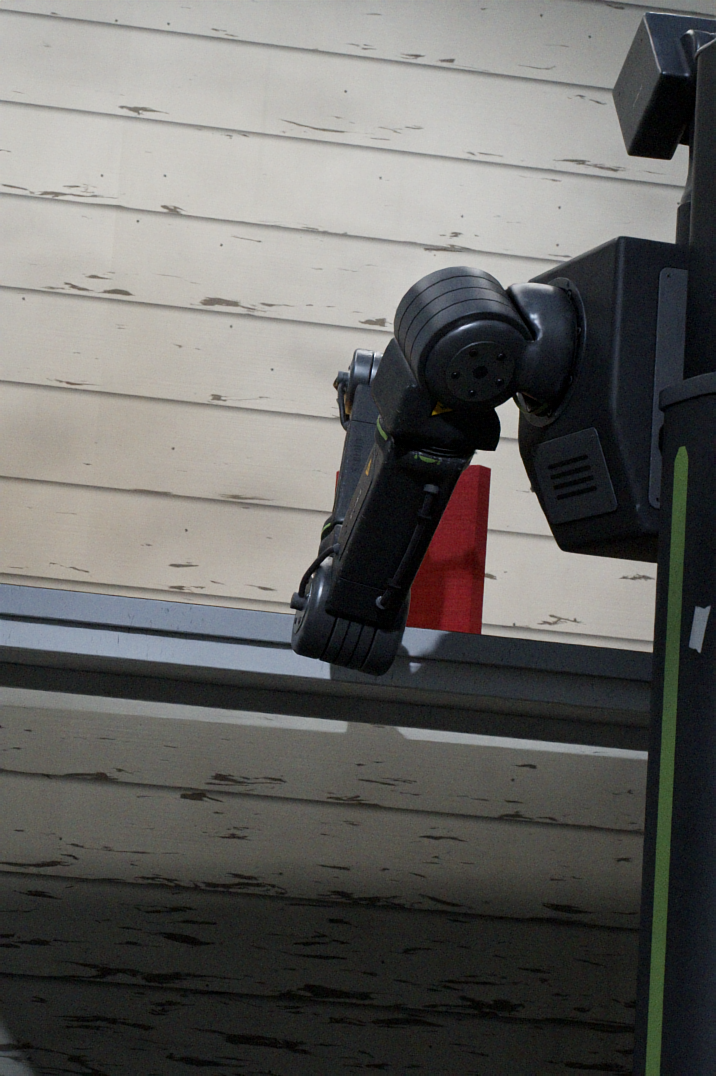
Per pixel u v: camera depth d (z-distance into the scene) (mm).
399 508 1739
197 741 2970
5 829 2924
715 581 1459
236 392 3045
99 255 3050
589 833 3014
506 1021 2965
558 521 1702
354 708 2848
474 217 3120
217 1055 2914
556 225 3133
